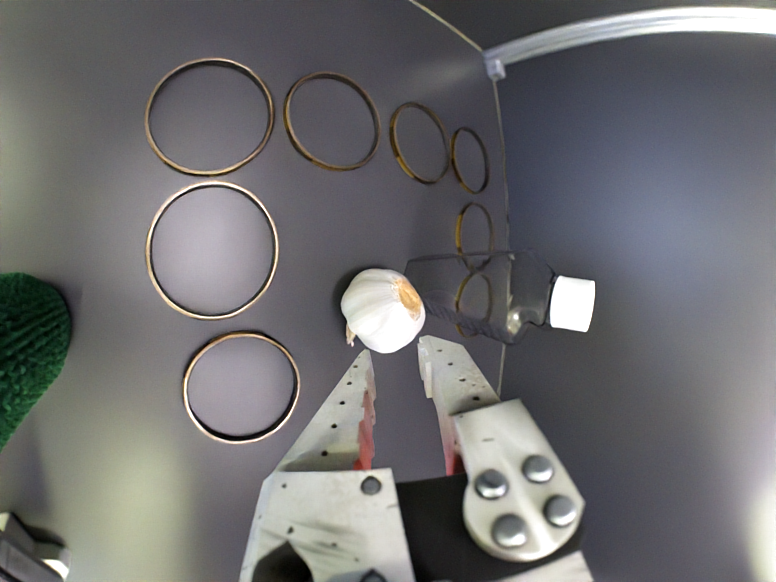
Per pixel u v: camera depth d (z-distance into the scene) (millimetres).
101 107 60
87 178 65
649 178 173
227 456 125
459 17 188
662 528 156
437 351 101
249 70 102
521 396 331
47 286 53
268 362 141
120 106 67
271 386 143
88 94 53
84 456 66
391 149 179
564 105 217
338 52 137
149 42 64
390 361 204
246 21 93
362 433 73
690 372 162
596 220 228
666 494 165
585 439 261
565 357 278
